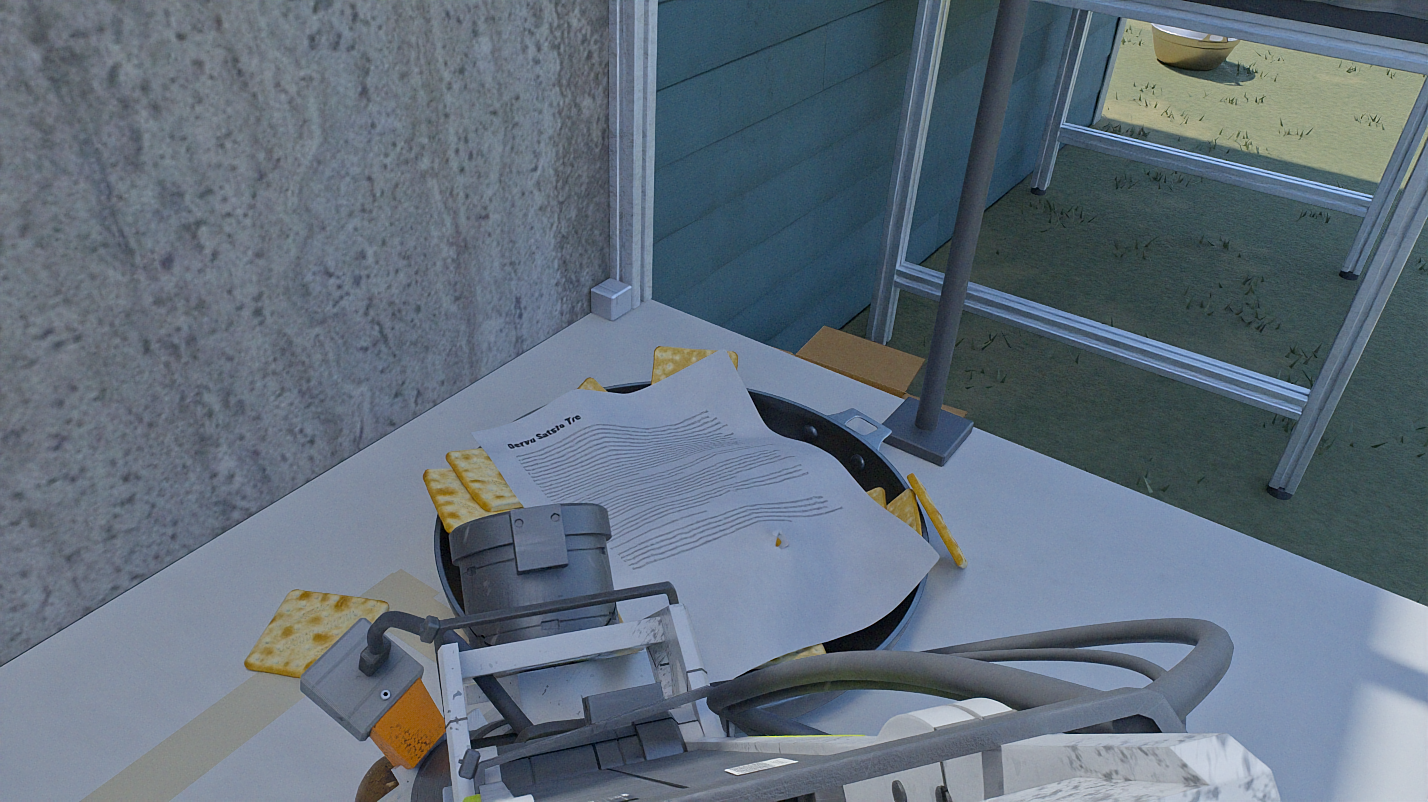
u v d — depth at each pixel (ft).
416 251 2.549
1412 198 5.510
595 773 0.857
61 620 2.106
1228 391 6.530
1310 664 2.203
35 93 1.712
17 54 1.670
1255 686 2.146
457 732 0.959
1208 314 8.634
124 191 1.895
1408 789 1.959
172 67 1.885
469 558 1.269
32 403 1.896
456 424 2.746
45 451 1.949
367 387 2.578
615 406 2.546
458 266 2.691
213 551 2.317
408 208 2.477
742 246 6.340
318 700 1.404
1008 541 2.475
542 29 2.632
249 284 2.187
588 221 3.080
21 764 1.856
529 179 2.797
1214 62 14.231
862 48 6.707
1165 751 0.295
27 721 1.930
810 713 2.034
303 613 2.155
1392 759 2.013
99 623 2.131
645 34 2.851
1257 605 2.340
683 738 0.968
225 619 2.156
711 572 2.002
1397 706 2.122
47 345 1.880
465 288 2.743
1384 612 2.342
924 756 0.378
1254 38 5.574
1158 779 0.300
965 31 8.079
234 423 2.284
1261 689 2.141
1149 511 2.593
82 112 1.784
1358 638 2.272
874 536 2.223
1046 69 10.152
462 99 2.494
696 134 5.478
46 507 1.991
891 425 2.773
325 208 2.278
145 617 2.150
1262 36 5.550
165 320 2.056
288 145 2.143
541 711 1.166
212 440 2.252
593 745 0.963
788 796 0.363
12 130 1.704
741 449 2.429
